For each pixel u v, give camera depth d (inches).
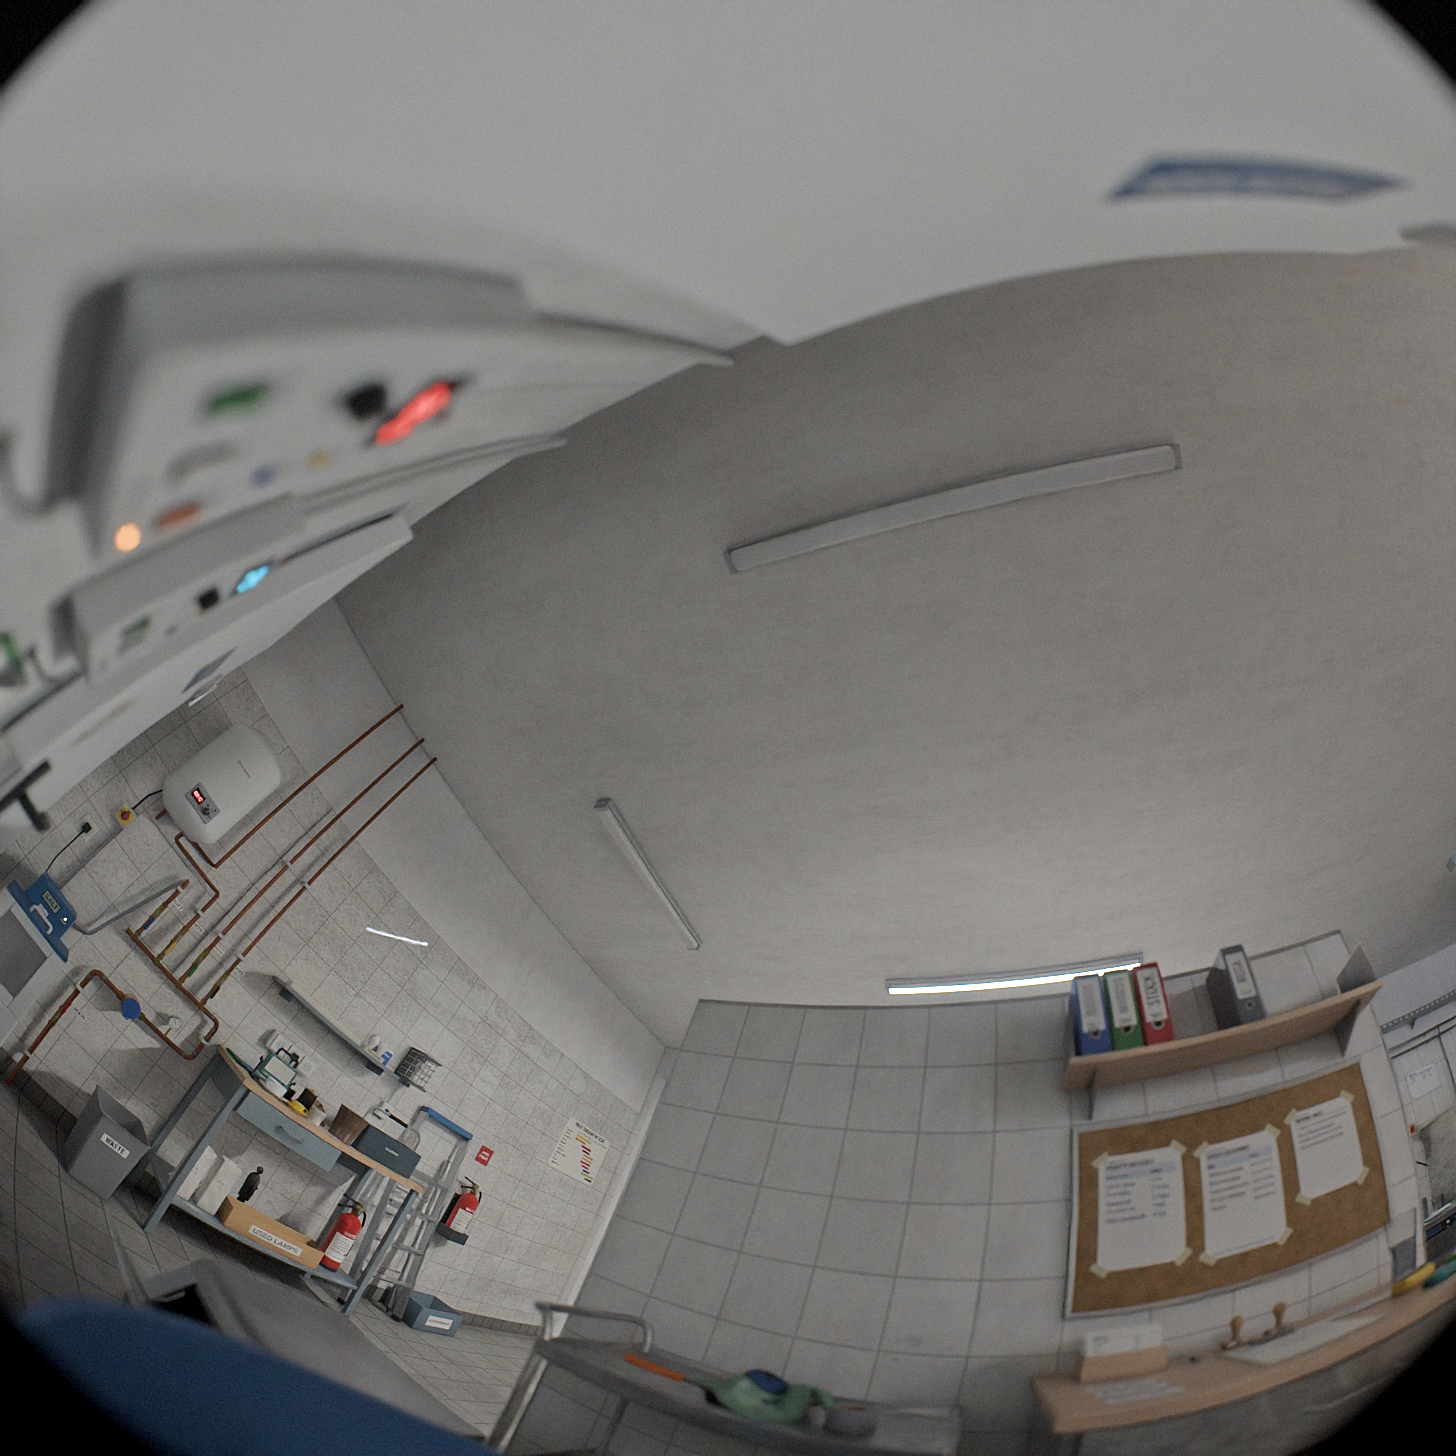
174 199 2.96
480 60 2.52
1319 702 52.80
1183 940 83.53
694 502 68.76
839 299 19.68
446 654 96.90
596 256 8.77
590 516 73.80
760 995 130.89
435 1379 33.12
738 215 8.90
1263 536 46.81
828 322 24.33
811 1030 58.72
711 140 5.65
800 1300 30.11
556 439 44.12
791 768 87.47
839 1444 10.41
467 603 88.71
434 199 4.65
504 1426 12.26
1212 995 37.80
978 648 68.05
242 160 2.06
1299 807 61.53
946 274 18.83
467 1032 105.93
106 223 2.21
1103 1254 23.21
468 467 34.49
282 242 5.87
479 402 24.84
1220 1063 32.21
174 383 5.20
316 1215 55.13
